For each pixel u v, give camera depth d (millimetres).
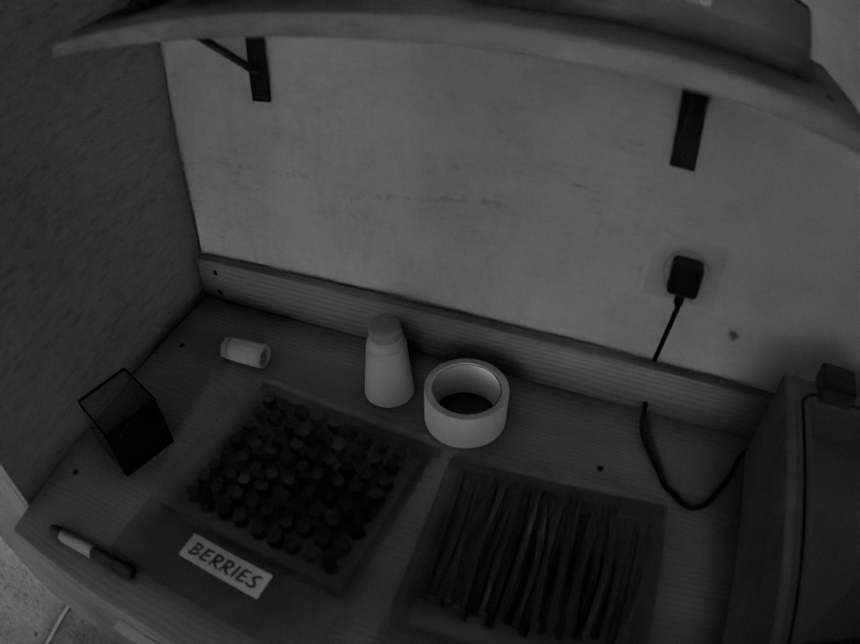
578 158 607
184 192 826
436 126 642
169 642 541
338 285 833
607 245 659
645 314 696
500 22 361
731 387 690
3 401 584
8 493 681
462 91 605
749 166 535
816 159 494
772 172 527
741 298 631
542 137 607
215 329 877
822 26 390
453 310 801
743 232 582
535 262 709
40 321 625
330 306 844
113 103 640
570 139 597
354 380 803
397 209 731
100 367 747
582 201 637
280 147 732
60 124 570
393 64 611
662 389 725
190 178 818
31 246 584
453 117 628
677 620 550
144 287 798
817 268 566
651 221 620
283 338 862
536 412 761
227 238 868
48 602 1392
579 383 769
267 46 643
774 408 601
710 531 626
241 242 863
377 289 826
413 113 641
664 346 714
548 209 658
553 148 610
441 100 620
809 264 568
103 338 741
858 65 392
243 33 418
